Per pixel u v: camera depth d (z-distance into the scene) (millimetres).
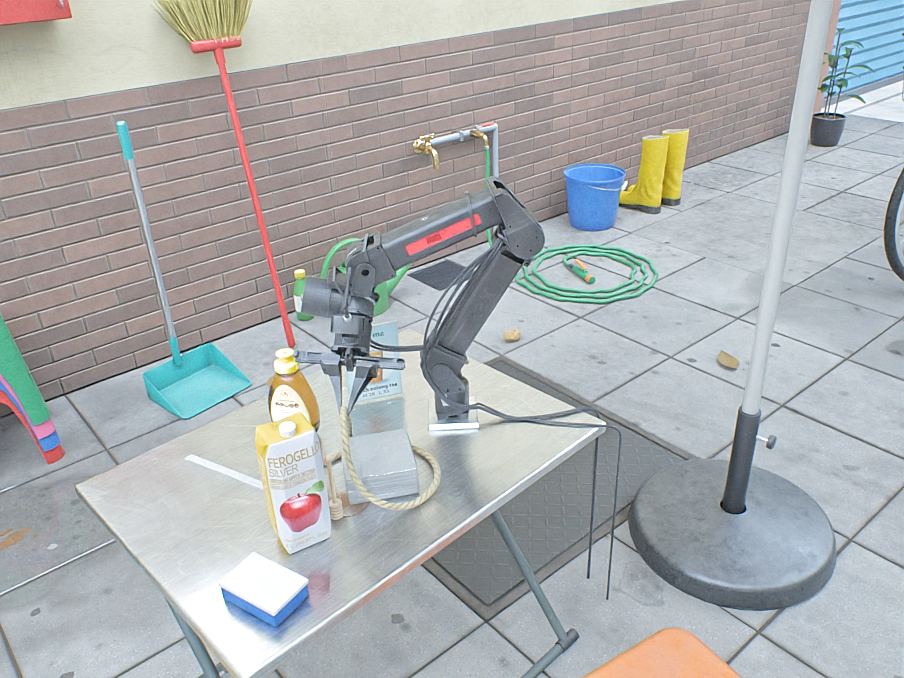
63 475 2158
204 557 1094
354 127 2894
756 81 4573
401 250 1190
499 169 3458
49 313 2412
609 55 3666
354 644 1624
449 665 1570
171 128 2458
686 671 1159
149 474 1263
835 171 4275
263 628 981
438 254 3396
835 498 1962
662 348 2652
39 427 2152
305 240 2927
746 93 4548
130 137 2387
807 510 1830
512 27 3222
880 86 5929
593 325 2815
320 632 986
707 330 2752
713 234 3539
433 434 1332
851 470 2057
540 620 1660
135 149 2412
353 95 2844
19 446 2287
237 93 2558
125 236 2482
